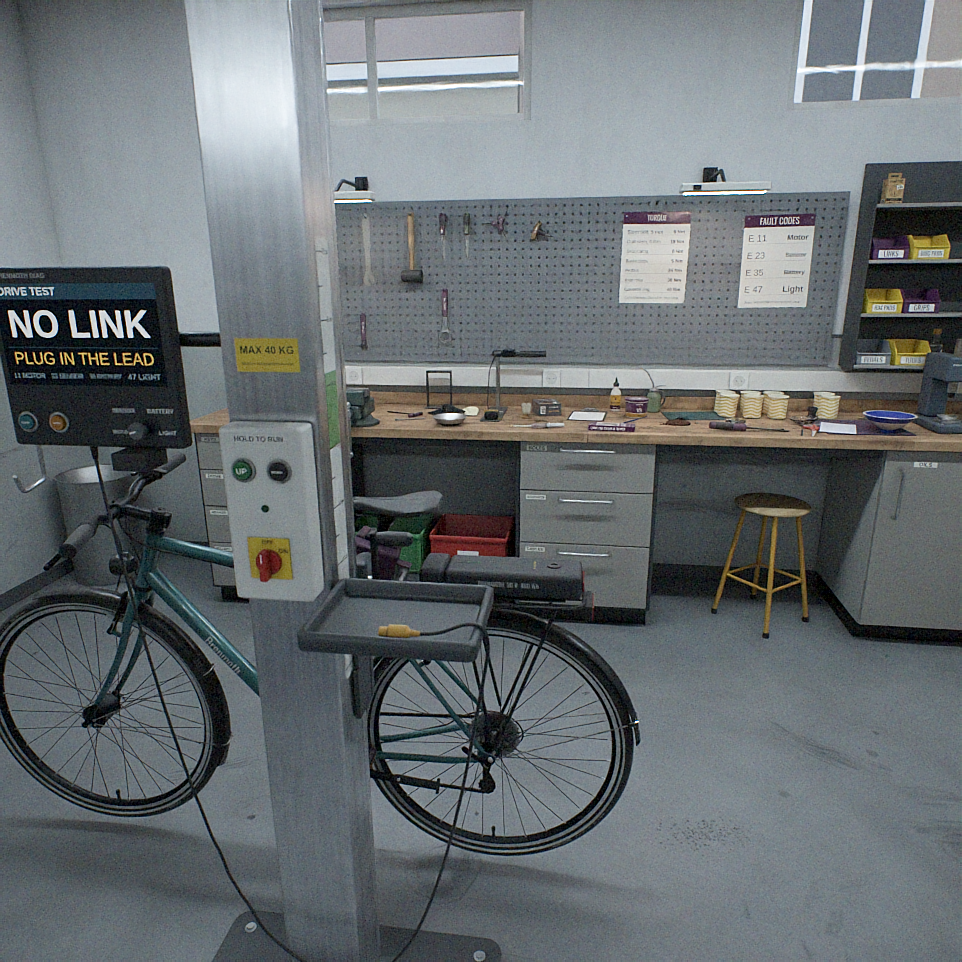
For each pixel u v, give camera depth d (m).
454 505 3.742
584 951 1.638
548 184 3.231
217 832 1.999
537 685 2.715
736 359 3.318
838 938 1.667
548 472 2.981
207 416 3.298
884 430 2.844
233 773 2.239
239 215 1.001
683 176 3.144
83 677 2.789
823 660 2.880
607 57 3.054
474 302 3.412
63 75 3.395
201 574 3.766
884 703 2.587
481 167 3.250
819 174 3.068
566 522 3.033
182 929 1.700
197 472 3.898
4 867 1.884
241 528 1.082
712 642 3.029
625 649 2.976
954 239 3.050
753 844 1.945
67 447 3.752
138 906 1.764
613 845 1.945
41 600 1.825
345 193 2.933
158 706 2.595
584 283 3.316
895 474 2.785
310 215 1.009
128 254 3.602
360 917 1.376
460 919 1.722
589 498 2.988
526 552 3.098
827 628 3.144
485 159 3.238
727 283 3.229
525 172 3.230
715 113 3.057
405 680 2.755
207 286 3.591
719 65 3.004
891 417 2.902
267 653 1.205
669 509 3.584
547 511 3.031
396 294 3.453
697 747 2.350
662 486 3.556
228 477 1.060
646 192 3.184
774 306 3.228
